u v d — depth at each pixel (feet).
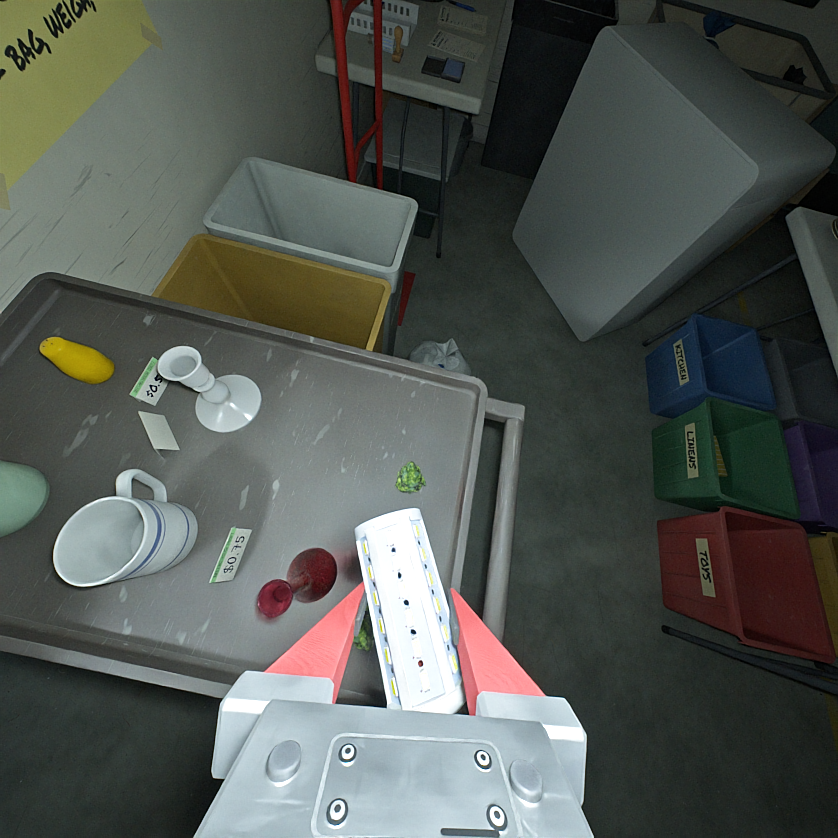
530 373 5.173
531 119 5.989
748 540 4.062
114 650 1.124
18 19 1.348
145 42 1.851
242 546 1.293
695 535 3.858
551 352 5.371
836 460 4.402
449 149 5.008
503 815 0.171
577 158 4.391
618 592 4.125
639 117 3.553
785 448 3.966
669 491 4.383
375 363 1.636
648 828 3.327
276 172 2.816
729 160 2.999
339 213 3.051
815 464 4.603
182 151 2.253
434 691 0.393
